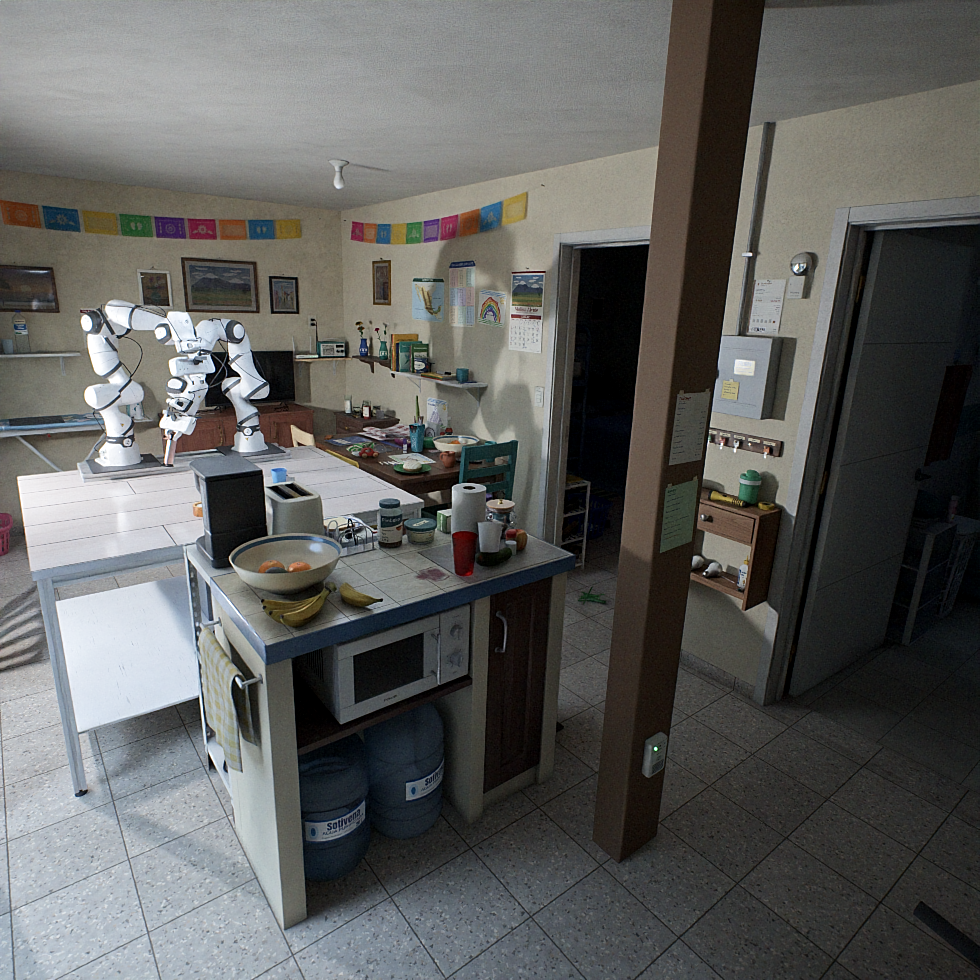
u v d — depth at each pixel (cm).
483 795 221.5
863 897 195.6
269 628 159.6
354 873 197.8
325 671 178.8
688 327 160.8
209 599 297.7
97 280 450.9
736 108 152.1
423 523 220.9
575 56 190.4
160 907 184.7
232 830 212.1
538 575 204.6
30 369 439.4
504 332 396.5
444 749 223.4
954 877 203.7
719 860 207.0
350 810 189.9
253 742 167.6
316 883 194.0
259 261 514.5
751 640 289.7
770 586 278.5
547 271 359.2
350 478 313.2
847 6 153.8
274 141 307.8
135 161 366.6
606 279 760.1
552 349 363.3
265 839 180.3
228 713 164.3
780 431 264.9
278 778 165.8
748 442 275.5
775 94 217.4
